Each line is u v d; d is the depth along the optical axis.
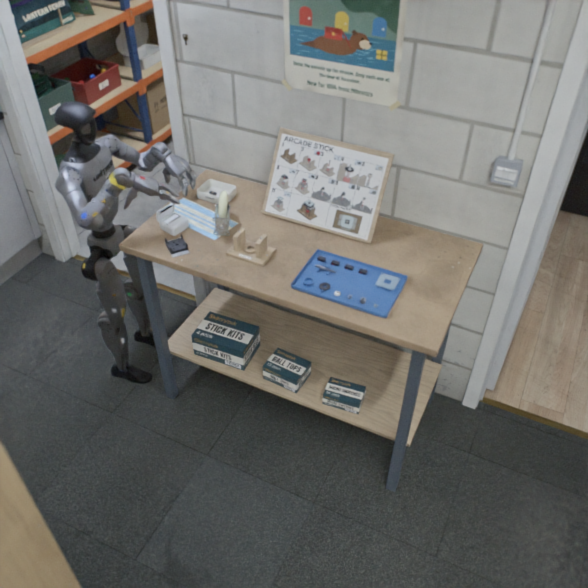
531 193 2.044
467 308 2.483
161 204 4.019
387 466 2.580
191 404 2.813
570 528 2.382
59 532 2.356
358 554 2.300
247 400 2.833
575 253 3.663
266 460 2.598
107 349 3.063
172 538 2.342
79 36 3.476
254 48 2.185
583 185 3.831
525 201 2.070
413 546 2.325
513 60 1.829
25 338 3.115
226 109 2.402
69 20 3.555
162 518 2.402
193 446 2.647
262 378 2.560
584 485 2.520
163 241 2.251
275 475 2.545
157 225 2.325
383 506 2.445
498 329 2.459
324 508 2.437
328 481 2.526
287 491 2.492
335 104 2.180
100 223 2.143
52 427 2.715
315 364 2.619
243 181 2.560
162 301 3.327
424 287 2.071
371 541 2.338
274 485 2.514
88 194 2.274
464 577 2.240
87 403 2.814
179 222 2.273
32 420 2.742
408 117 2.086
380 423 2.395
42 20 3.407
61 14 3.509
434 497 2.476
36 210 3.397
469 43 1.853
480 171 2.093
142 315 2.946
